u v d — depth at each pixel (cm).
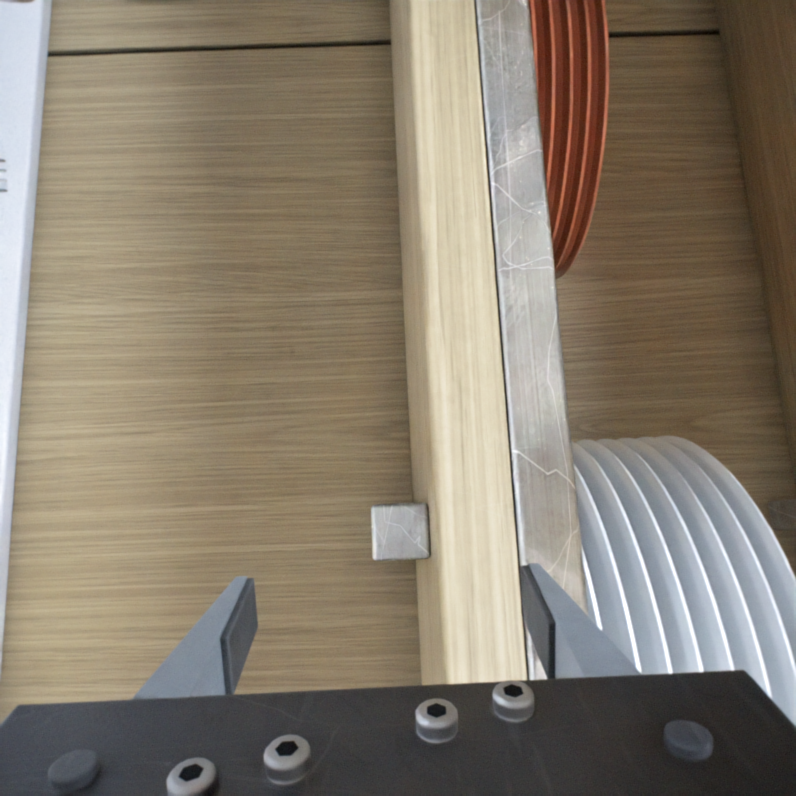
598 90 35.3
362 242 59.9
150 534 54.4
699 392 57.3
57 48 63.7
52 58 63.5
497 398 25.3
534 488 24.6
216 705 10.0
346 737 9.2
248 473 55.5
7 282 56.9
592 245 60.0
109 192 60.7
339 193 60.8
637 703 9.7
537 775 8.4
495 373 25.5
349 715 9.7
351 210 60.5
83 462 55.6
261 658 52.5
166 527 54.5
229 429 56.3
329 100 62.8
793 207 54.0
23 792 8.4
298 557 54.1
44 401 56.6
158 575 53.8
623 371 57.6
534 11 34.9
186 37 64.1
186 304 58.5
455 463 24.8
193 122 62.2
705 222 60.5
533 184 27.2
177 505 54.9
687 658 25.7
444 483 24.6
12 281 56.9
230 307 58.5
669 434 56.5
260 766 8.8
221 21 64.5
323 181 61.1
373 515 28.3
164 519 54.7
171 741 9.3
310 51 63.9
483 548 24.2
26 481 55.2
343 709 9.8
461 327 25.9
